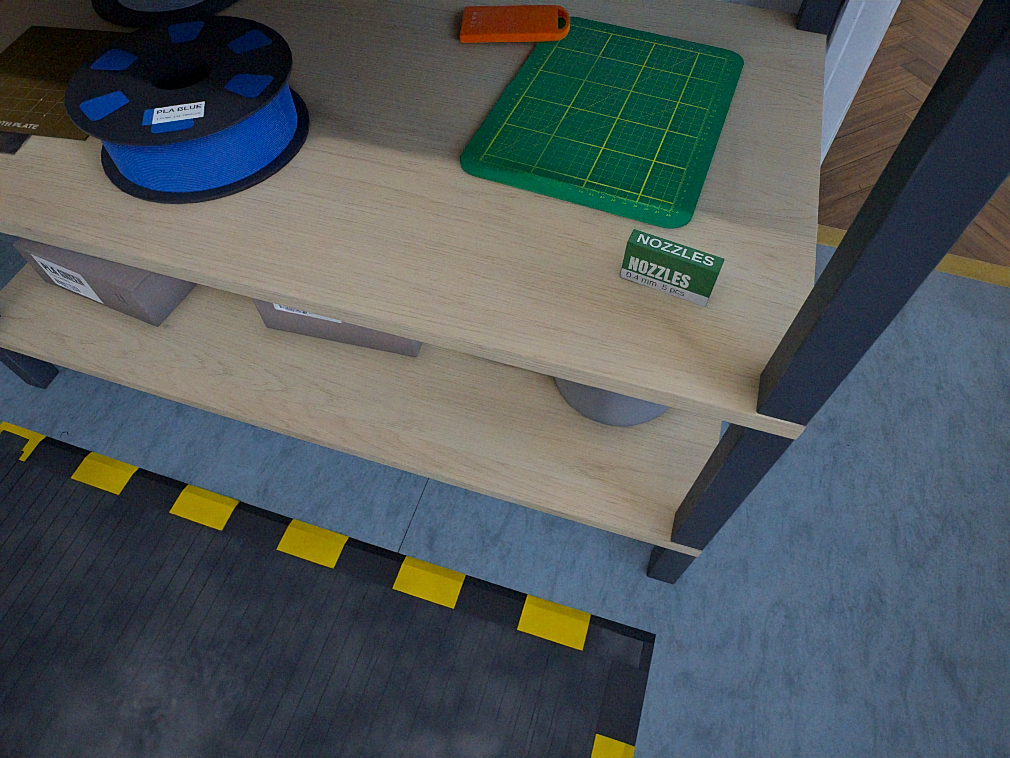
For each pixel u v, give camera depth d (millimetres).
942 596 780
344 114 626
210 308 848
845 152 1256
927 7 1587
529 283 506
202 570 791
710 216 549
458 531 826
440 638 749
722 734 698
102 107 525
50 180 573
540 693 717
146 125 511
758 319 487
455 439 742
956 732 697
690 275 474
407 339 773
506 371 795
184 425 909
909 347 992
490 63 676
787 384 406
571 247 527
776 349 430
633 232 481
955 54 250
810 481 866
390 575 789
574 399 743
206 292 863
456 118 623
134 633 748
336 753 682
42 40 703
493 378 789
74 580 782
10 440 888
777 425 442
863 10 718
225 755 680
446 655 739
